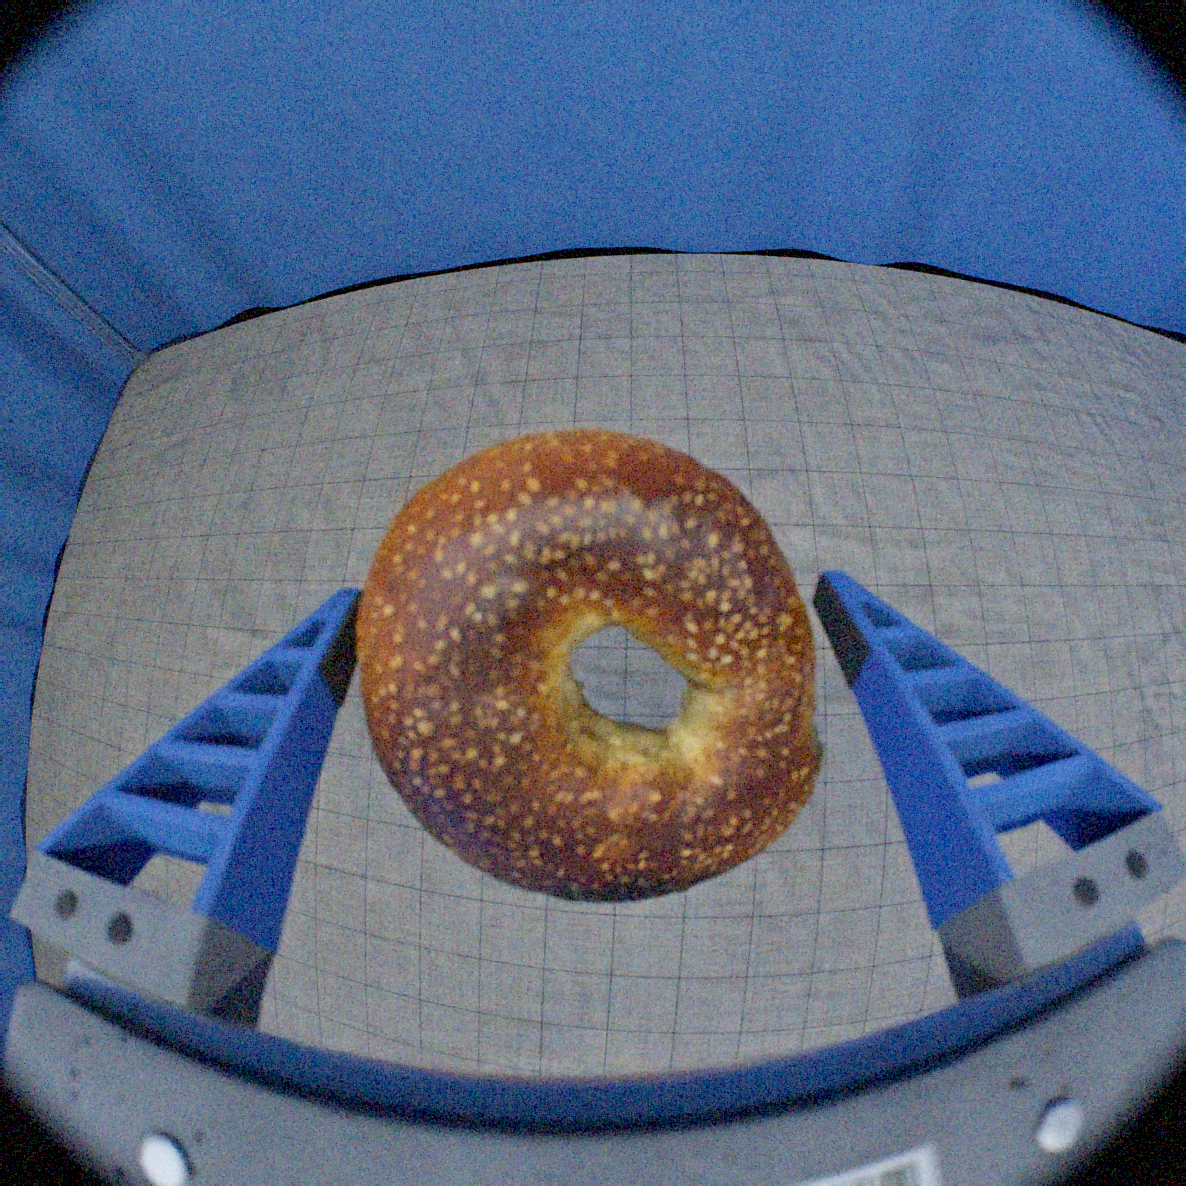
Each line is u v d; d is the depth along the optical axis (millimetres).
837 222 462
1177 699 304
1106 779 52
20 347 423
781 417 450
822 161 398
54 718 466
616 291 522
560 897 98
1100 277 402
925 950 296
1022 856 303
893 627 85
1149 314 411
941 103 287
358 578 456
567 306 524
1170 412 391
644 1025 311
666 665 398
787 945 318
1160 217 277
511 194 474
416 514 89
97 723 453
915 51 245
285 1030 329
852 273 498
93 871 52
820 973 306
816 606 103
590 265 541
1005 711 68
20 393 446
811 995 301
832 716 368
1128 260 356
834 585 97
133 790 60
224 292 583
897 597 387
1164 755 293
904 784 69
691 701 106
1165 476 371
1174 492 364
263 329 600
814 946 314
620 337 500
